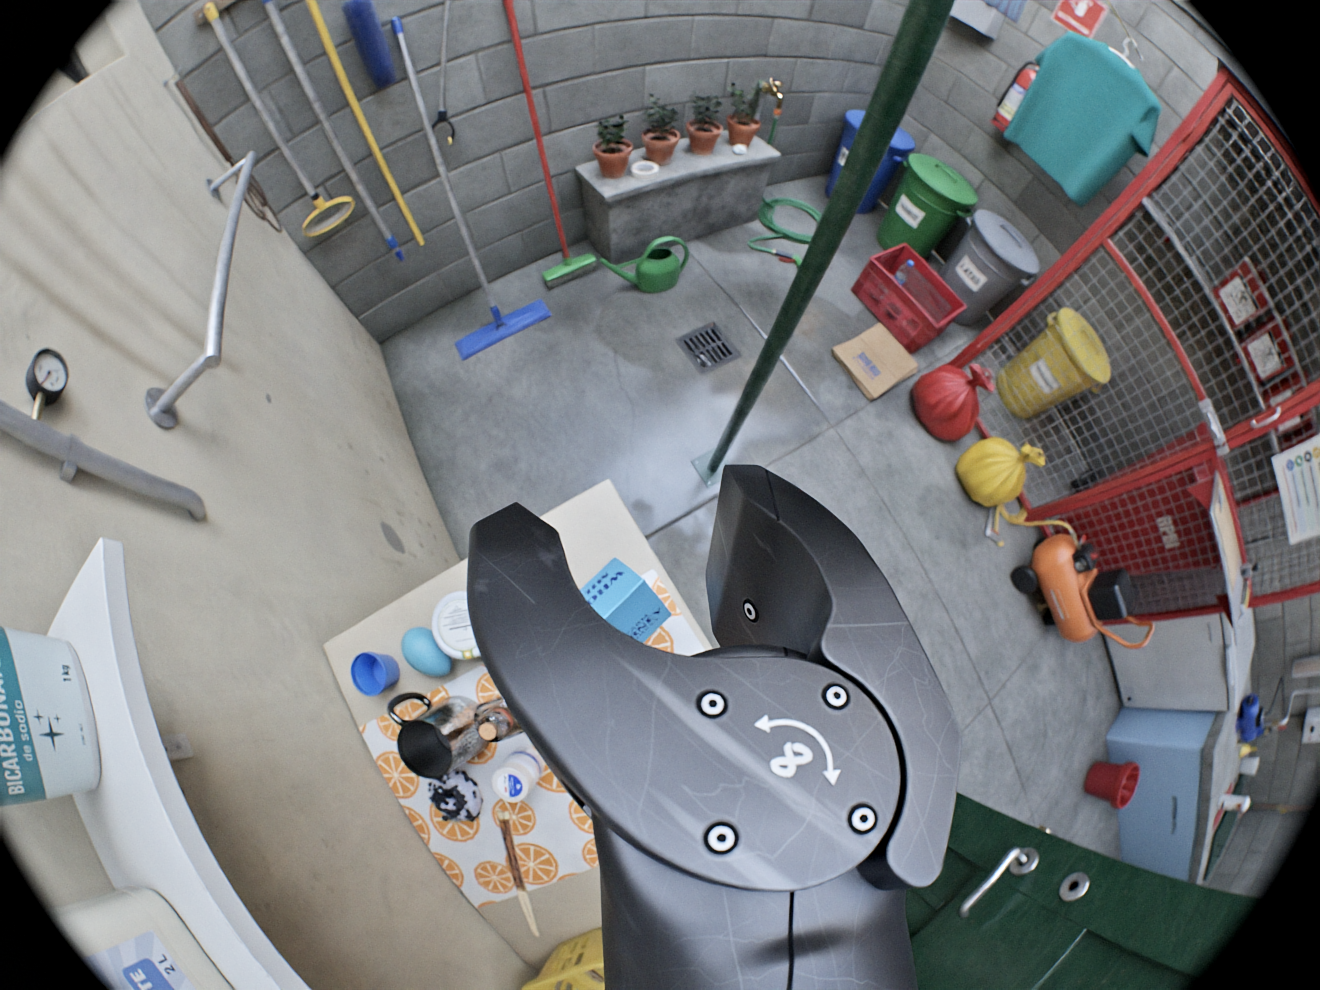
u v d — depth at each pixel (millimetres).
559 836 463
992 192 1369
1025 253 1276
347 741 452
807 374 1660
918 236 1677
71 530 148
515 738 500
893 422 1619
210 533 379
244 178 462
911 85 250
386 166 944
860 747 58
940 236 1639
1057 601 1222
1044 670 1341
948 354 1746
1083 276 1173
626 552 572
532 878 441
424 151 1010
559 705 65
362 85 668
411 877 371
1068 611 1179
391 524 1019
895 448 1588
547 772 489
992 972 195
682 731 62
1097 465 1551
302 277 992
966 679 1343
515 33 739
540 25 766
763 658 73
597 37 885
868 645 74
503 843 455
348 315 1359
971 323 1784
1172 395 952
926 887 449
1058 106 636
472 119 996
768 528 112
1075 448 1650
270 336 712
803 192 2012
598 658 73
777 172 1932
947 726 59
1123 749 1077
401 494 1191
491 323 1673
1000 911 286
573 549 571
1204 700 665
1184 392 877
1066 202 1035
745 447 1564
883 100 282
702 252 1824
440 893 391
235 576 400
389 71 654
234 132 510
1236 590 432
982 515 1525
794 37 1072
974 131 1212
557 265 1781
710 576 167
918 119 1430
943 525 1508
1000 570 1463
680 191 1507
